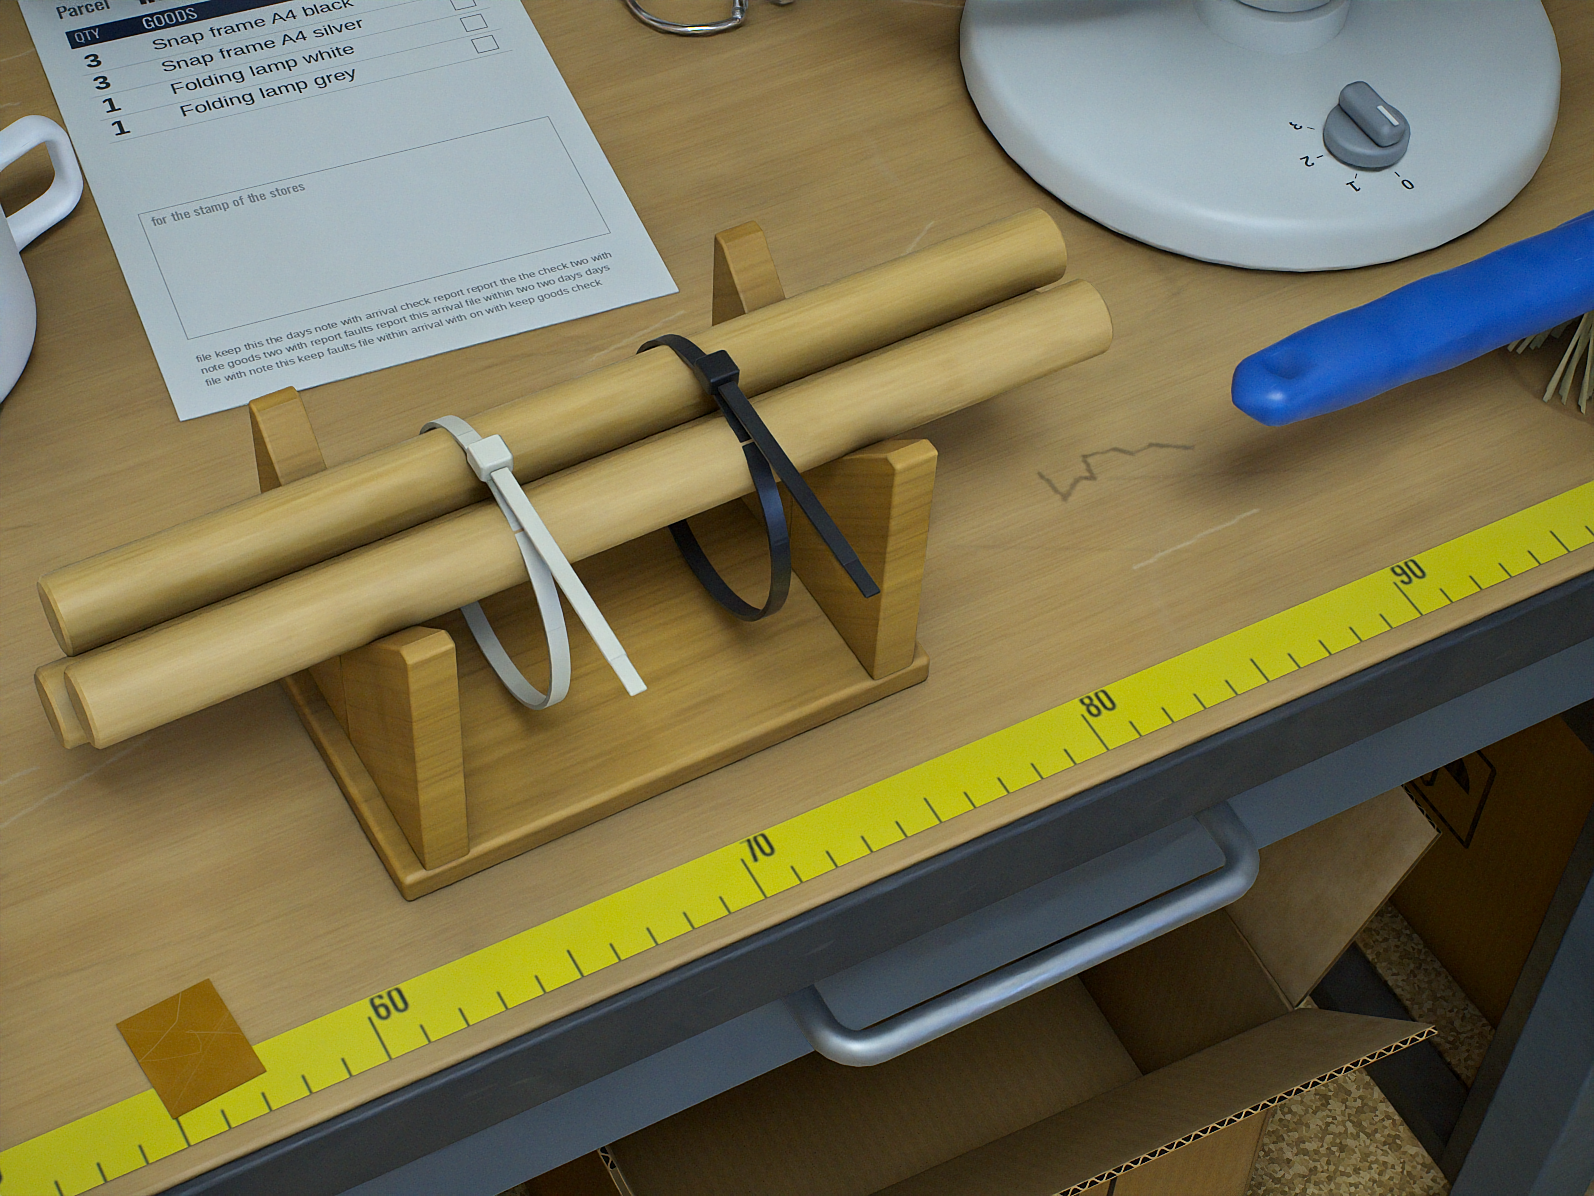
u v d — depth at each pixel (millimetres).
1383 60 906
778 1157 1427
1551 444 845
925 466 709
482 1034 707
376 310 857
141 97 910
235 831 741
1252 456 837
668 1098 863
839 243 884
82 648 677
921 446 709
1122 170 879
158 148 896
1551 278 786
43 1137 684
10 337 818
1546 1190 1297
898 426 730
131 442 821
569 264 872
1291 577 809
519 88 920
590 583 784
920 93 929
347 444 824
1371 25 916
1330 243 872
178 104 909
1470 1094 1480
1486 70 911
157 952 717
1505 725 968
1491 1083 1457
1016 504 821
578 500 697
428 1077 700
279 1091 694
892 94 928
